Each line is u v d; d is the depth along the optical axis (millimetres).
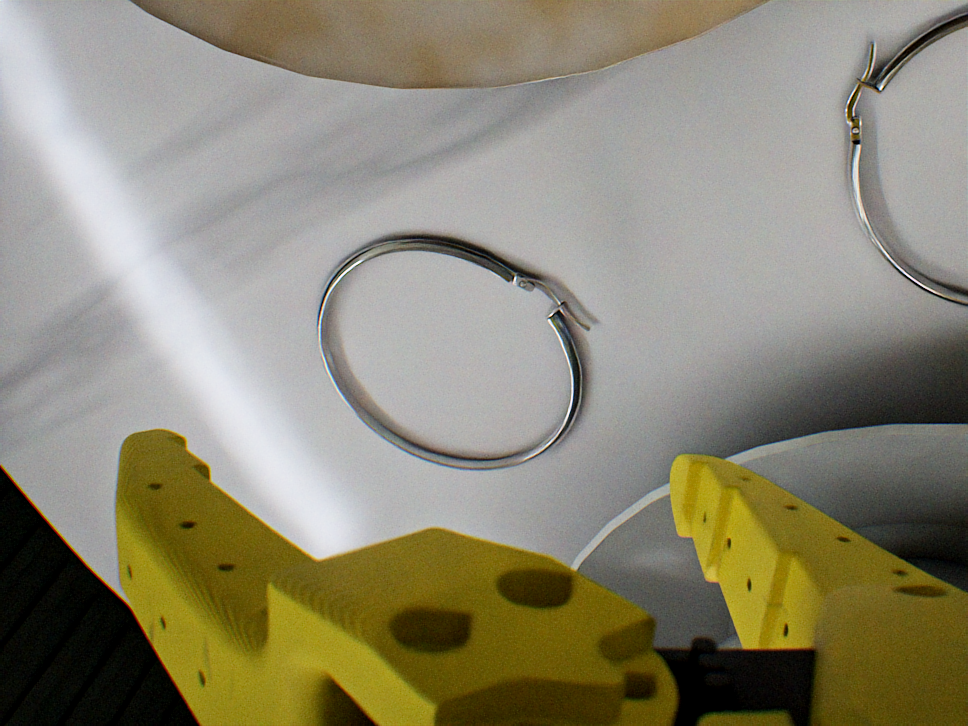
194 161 183
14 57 181
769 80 158
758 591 119
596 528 201
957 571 173
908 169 160
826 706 65
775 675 76
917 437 158
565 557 207
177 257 193
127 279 198
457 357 189
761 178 165
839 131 159
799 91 158
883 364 175
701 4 137
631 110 164
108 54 177
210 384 205
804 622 108
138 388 211
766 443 185
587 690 63
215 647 83
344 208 181
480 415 194
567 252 176
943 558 184
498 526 206
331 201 180
